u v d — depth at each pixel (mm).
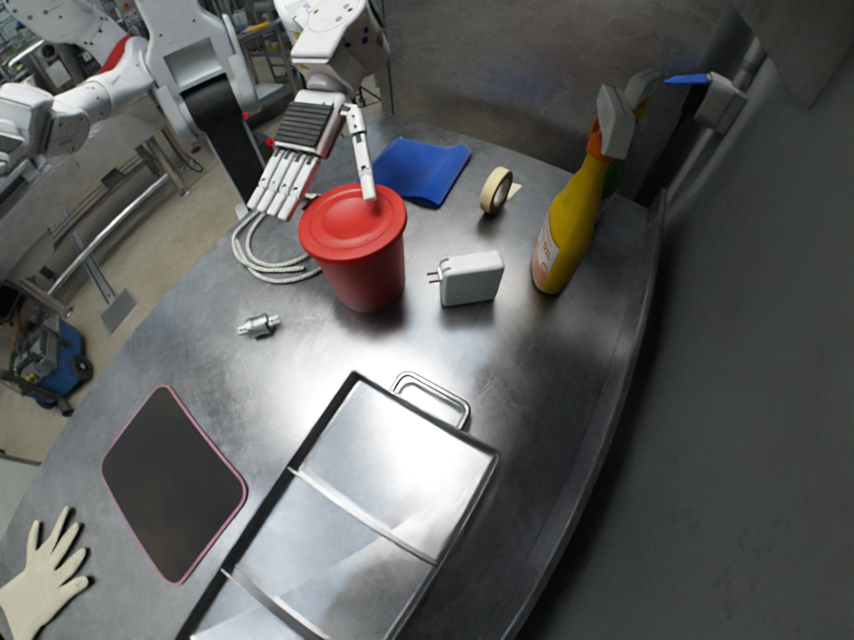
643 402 338
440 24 551
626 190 642
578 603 214
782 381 140
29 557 213
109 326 1471
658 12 329
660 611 131
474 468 332
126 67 371
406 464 336
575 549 286
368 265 339
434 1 510
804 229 155
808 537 74
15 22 1971
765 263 199
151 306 1525
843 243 112
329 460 337
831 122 127
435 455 340
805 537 75
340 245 324
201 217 1879
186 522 290
